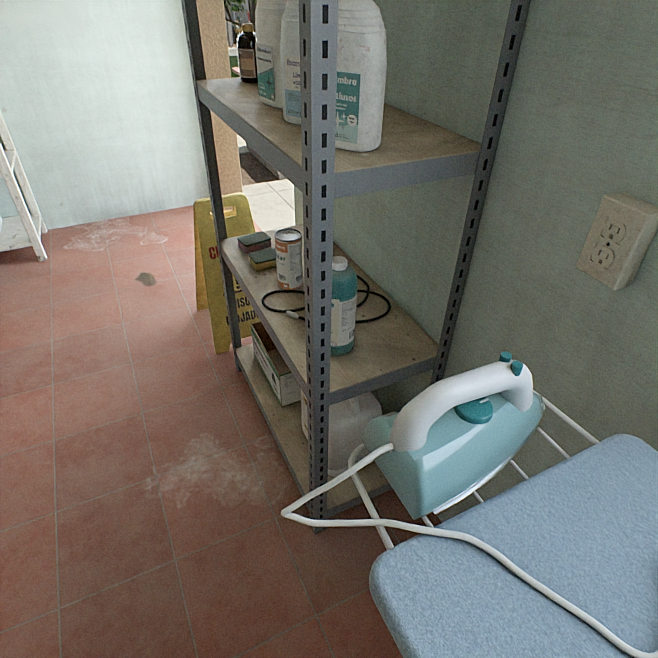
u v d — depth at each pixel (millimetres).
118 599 1194
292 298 1276
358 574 1259
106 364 1895
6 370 1854
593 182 665
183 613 1172
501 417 496
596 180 660
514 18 678
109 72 2518
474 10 775
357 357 1090
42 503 1402
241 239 1475
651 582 412
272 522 1373
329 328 881
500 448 498
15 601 1182
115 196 2903
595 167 656
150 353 1954
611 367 719
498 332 937
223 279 1612
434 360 1105
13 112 2429
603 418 758
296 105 877
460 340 1061
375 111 736
